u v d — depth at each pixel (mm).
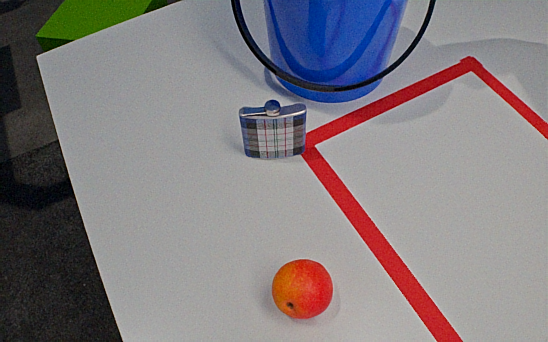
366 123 679
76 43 828
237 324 512
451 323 500
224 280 544
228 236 579
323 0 526
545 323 492
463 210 585
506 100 697
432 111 688
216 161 649
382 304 518
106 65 785
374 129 672
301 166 638
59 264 1425
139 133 687
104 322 1309
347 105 702
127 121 703
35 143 1732
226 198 612
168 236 582
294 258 557
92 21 1581
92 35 839
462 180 612
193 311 523
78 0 1670
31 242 1476
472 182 610
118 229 591
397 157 640
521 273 529
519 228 565
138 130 691
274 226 584
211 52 790
